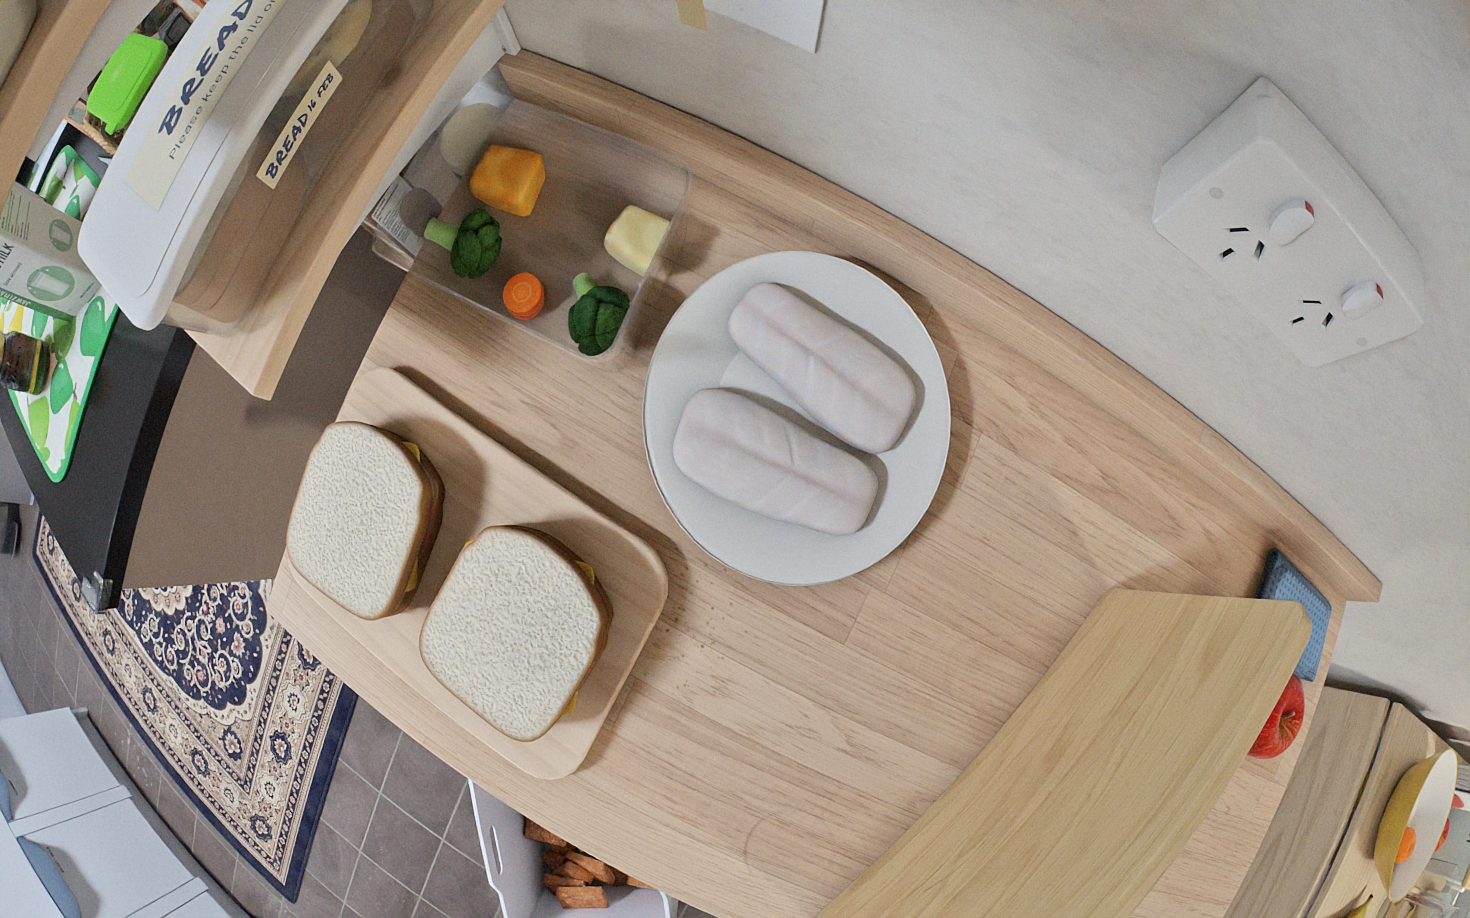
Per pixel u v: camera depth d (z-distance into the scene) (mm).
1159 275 273
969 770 362
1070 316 362
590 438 398
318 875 1113
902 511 378
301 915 1088
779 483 367
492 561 340
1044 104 227
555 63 389
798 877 358
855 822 364
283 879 1096
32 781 692
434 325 408
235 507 545
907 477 383
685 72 343
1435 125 92
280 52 220
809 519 369
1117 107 202
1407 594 319
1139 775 224
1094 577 387
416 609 367
